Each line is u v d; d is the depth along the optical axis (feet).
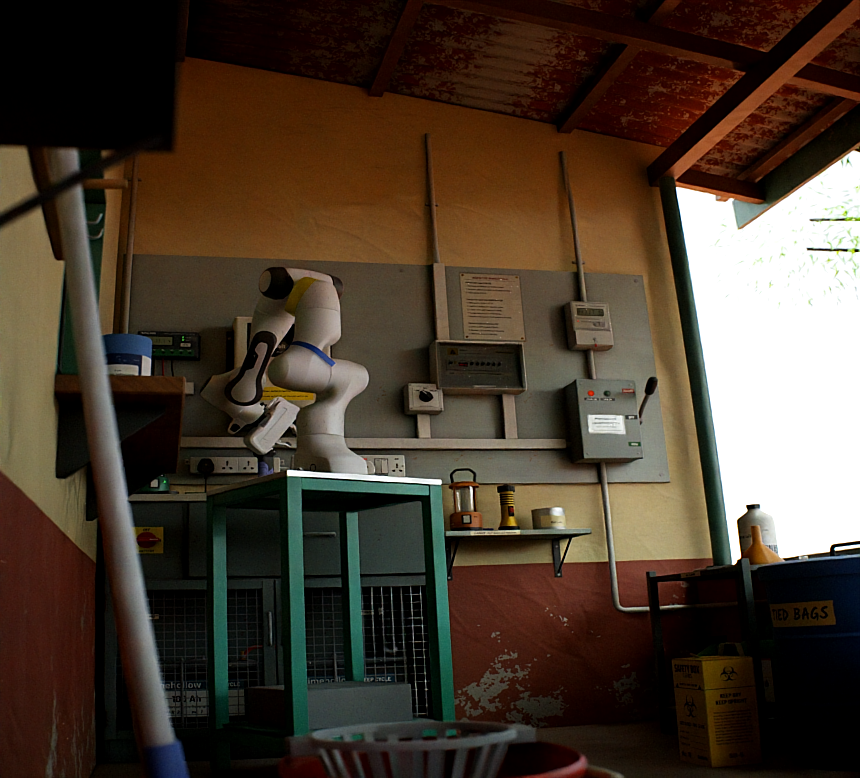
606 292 12.119
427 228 11.951
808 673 6.731
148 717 2.662
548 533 10.387
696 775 6.707
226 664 7.740
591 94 11.871
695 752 7.251
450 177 12.256
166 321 10.828
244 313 11.049
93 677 8.250
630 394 11.311
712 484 11.295
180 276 11.031
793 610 6.905
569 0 10.360
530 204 12.372
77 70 1.908
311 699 7.058
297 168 11.850
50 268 4.947
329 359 8.305
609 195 12.673
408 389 10.926
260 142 11.862
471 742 3.068
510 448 11.106
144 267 10.975
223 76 12.060
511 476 11.086
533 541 10.954
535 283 11.949
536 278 11.975
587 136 12.912
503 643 10.510
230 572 8.959
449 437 11.082
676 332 12.215
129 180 11.312
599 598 10.897
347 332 11.234
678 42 10.381
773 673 8.187
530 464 11.180
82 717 7.028
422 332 11.428
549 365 11.632
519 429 11.290
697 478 11.628
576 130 12.907
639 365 11.886
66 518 6.096
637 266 12.408
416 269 11.674
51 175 4.209
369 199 11.915
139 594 2.772
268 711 7.357
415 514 9.503
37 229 4.386
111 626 8.584
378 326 11.337
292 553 7.082
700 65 11.320
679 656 10.868
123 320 10.661
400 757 3.029
